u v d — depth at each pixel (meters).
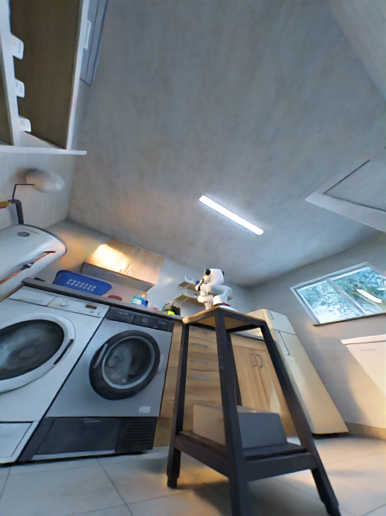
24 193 1.437
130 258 2.061
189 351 1.282
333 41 1.057
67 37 0.650
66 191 1.967
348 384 1.725
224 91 1.268
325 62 1.126
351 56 1.099
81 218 2.390
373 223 0.902
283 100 1.287
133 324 1.203
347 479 0.688
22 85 0.625
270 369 1.563
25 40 0.663
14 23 0.632
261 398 1.285
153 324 1.279
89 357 0.925
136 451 0.758
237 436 0.487
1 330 0.807
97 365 0.887
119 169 1.794
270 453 0.512
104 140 1.583
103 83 1.276
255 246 2.625
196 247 2.735
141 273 1.963
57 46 0.670
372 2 0.841
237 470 0.429
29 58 0.700
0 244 1.126
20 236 1.249
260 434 0.580
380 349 1.308
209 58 1.145
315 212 2.063
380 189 0.972
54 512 0.409
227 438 0.488
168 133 1.505
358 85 1.200
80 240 2.220
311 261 2.833
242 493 0.401
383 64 1.049
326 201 1.260
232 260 2.953
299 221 2.187
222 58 1.141
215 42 1.090
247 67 1.166
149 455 0.762
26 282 1.022
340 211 1.114
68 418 0.728
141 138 1.550
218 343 0.738
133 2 0.993
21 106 0.829
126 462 0.681
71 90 0.755
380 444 1.259
